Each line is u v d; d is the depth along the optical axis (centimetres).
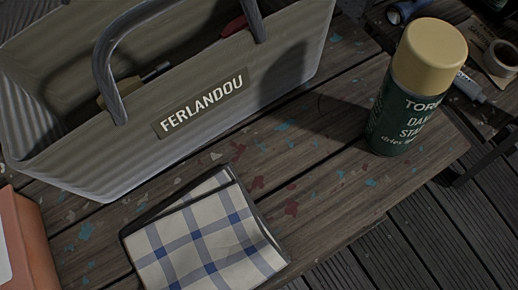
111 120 29.7
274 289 72.7
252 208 40.4
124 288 38.6
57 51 39.8
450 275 82.6
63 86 44.2
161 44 49.4
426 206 91.1
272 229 40.4
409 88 29.9
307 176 42.8
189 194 42.1
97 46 22.1
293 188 42.3
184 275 36.5
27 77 39.3
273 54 37.2
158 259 38.7
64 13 36.7
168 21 47.0
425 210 90.6
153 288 37.1
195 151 45.9
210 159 44.8
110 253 40.5
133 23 21.9
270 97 45.7
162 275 37.8
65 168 30.9
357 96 47.1
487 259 82.9
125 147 34.6
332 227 39.9
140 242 39.8
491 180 92.1
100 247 40.9
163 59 51.3
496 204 89.0
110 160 34.8
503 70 72.2
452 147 42.8
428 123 44.6
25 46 36.4
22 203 39.3
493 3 82.5
